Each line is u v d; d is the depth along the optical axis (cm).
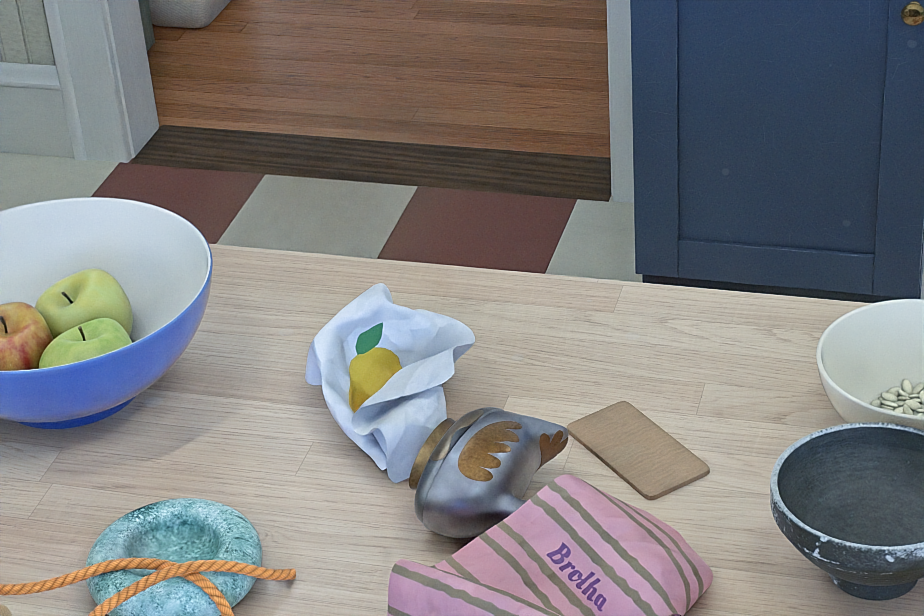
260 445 145.6
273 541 136.1
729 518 135.0
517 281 162.6
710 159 300.2
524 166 366.9
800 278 306.5
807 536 122.2
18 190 372.7
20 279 158.8
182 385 152.9
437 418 140.7
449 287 162.5
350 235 350.4
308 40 421.2
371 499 139.3
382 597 130.4
